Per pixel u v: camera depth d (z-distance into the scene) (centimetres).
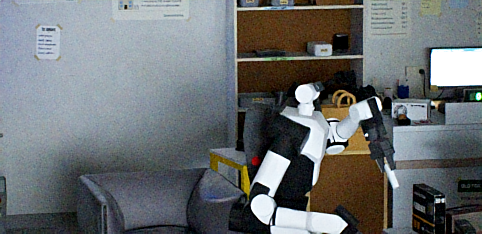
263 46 880.0
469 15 901.4
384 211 690.5
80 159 871.5
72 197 874.1
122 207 655.8
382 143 520.0
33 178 868.1
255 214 470.3
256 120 491.8
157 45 869.4
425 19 896.7
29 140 864.3
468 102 687.7
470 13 901.3
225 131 884.8
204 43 874.3
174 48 871.5
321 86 499.7
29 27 854.2
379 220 690.8
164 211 659.4
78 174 872.6
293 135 472.9
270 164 473.1
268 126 474.6
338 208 470.3
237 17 874.5
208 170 674.9
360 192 687.0
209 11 871.9
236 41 843.1
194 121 880.4
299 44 883.9
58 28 857.2
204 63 876.2
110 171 875.8
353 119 522.4
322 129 489.2
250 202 471.7
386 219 691.3
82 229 649.8
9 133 861.5
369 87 752.0
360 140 684.3
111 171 875.9
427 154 687.1
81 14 858.5
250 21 876.3
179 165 882.9
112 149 874.0
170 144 879.9
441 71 889.2
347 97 692.0
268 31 879.2
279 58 849.1
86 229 637.6
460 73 891.1
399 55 897.2
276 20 879.1
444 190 691.4
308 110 495.6
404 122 688.1
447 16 899.0
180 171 674.2
